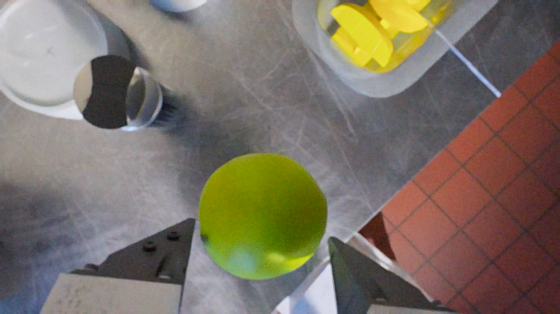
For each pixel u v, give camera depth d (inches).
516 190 48.89
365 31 12.17
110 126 10.04
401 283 6.86
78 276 5.19
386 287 6.61
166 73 14.45
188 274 14.66
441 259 49.50
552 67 48.28
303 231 7.14
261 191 6.95
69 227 14.77
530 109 48.53
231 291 14.62
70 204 14.74
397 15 12.16
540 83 48.39
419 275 49.66
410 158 14.23
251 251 6.88
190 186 14.55
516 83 48.50
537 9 13.90
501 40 13.98
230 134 14.44
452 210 49.26
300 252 7.27
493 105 48.68
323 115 14.29
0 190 14.82
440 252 49.47
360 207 14.35
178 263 6.09
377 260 41.14
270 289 14.56
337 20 12.69
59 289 4.98
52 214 14.77
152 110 10.89
